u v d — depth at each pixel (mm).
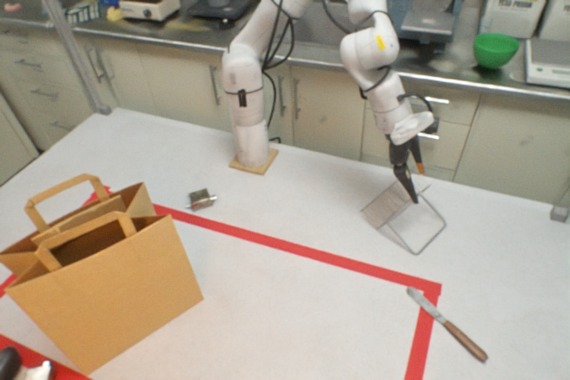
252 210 1050
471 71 1228
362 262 920
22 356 798
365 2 725
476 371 739
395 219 1006
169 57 1574
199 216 1043
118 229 804
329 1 1673
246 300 865
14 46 1870
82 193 1125
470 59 1280
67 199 1110
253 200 1075
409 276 888
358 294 863
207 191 1067
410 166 1511
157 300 775
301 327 816
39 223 668
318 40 1770
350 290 871
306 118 1535
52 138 2303
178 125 1340
